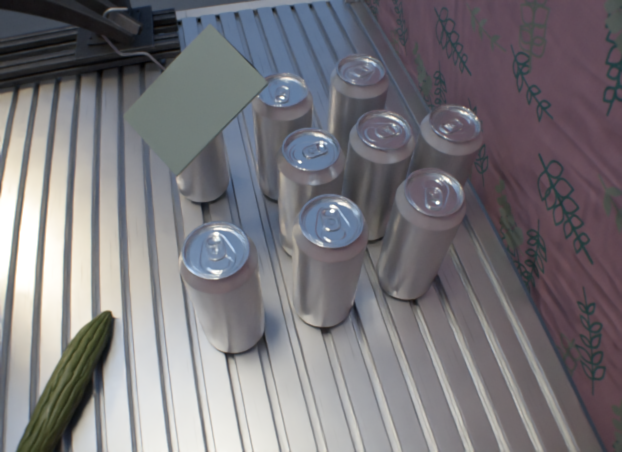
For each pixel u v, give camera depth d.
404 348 0.515
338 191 0.487
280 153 0.469
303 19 0.862
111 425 0.460
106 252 0.575
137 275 0.558
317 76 0.768
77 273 0.557
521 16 0.470
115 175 0.644
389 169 0.481
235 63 0.400
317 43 0.820
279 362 0.504
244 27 0.845
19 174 0.643
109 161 0.658
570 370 0.495
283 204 0.501
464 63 0.602
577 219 0.450
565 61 0.423
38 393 0.486
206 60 0.403
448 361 0.506
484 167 0.607
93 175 0.645
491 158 0.586
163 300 0.541
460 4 0.579
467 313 0.539
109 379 0.487
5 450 0.440
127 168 0.651
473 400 0.482
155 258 0.586
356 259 0.420
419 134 0.507
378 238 0.585
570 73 0.420
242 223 0.603
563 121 0.443
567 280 0.480
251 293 0.419
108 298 0.540
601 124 0.395
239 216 0.610
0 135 0.686
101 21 0.366
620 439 0.428
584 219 0.440
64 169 0.649
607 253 0.416
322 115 0.716
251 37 0.827
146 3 2.351
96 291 0.558
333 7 0.890
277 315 0.534
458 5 0.584
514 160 0.538
